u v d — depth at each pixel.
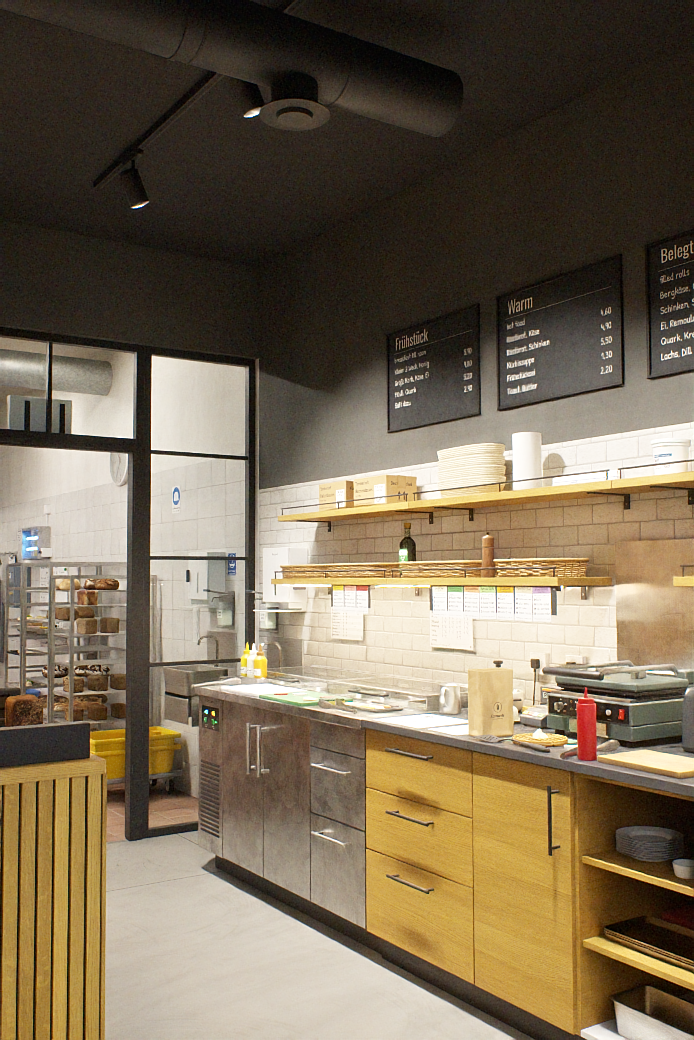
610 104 3.858
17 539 10.365
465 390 4.518
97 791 2.907
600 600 3.834
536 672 4.070
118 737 6.992
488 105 4.065
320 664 5.474
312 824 4.167
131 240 5.668
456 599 4.089
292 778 4.310
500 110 4.109
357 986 3.594
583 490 3.580
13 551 10.465
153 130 4.224
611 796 3.064
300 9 3.375
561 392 4.026
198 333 5.933
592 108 3.935
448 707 3.985
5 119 4.173
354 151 4.498
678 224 3.580
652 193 3.679
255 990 3.563
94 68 3.759
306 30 3.151
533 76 3.831
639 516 3.689
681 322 3.552
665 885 2.730
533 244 4.188
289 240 5.678
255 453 6.152
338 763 4.018
